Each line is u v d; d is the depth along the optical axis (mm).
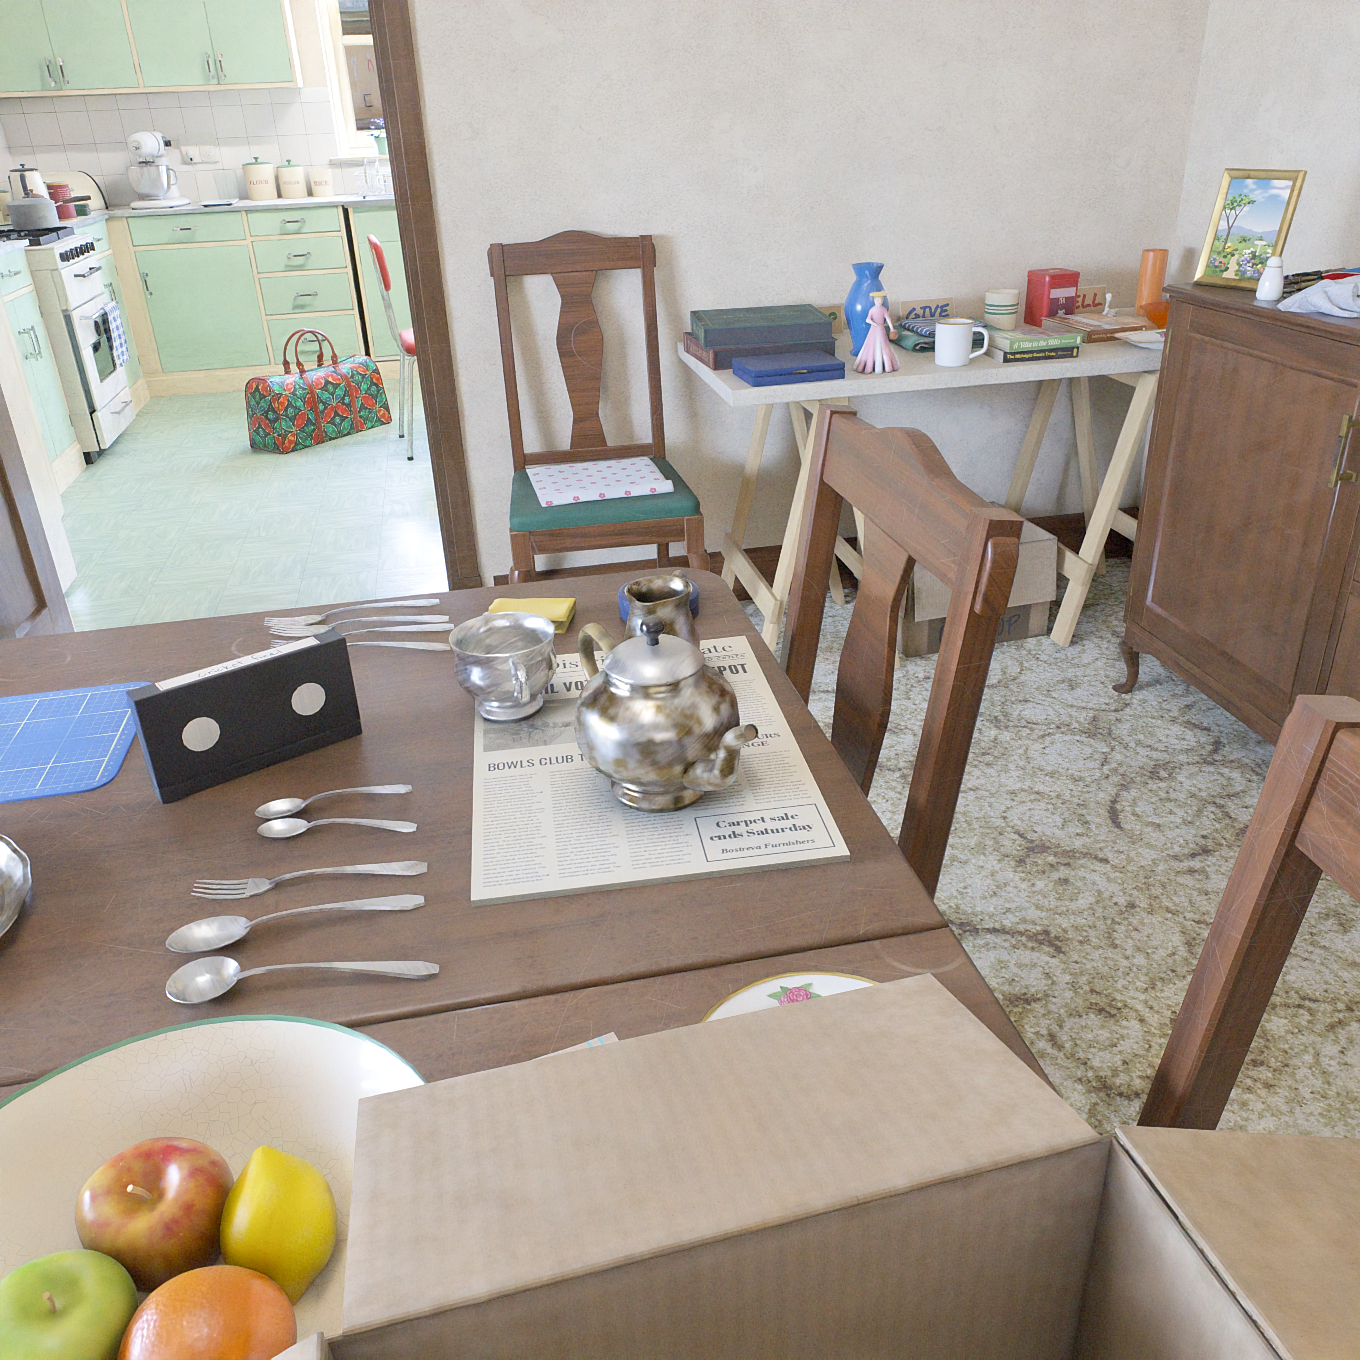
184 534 4005
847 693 1160
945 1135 420
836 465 1169
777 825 925
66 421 4676
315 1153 618
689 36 2662
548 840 918
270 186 6015
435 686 1185
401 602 1372
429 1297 366
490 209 2736
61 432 4601
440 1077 706
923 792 962
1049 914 2001
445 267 2771
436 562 3667
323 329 6030
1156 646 2544
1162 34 2874
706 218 2844
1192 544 2379
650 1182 411
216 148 6002
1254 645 2226
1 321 3273
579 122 2693
